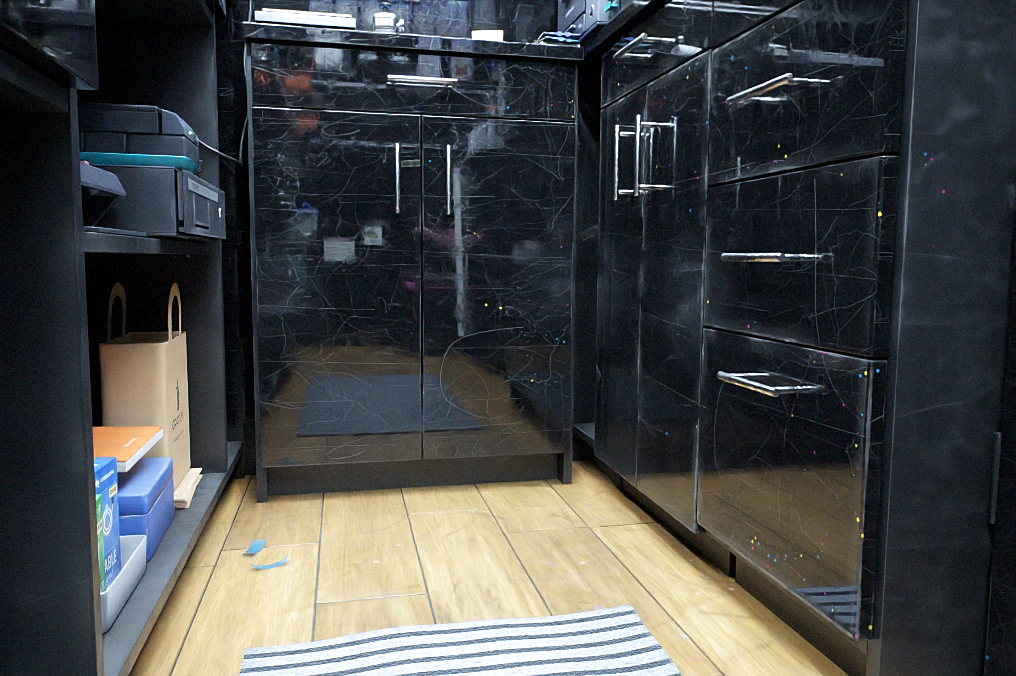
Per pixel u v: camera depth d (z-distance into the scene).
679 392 1.114
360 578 1.084
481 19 1.603
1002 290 0.720
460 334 1.446
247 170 1.529
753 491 0.916
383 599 1.017
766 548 0.889
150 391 1.095
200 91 1.259
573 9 1.502
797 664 0.862
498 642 0.894
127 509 0.921
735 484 0.958
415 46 1.361
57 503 0.606
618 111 1.342
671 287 1.136
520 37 1.625
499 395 1.475
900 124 0.690
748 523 0.928
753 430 0.914
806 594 0.813
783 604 0.962
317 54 1.340
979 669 0.759
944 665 0.748
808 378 0.805
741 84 0.930
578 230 1.673
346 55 1.351
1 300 0.583
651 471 1.220
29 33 0.459
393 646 0.882
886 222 0.697
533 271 1.466
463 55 1.402
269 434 1.385
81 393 0.602
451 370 1.449
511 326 1.467
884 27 0.685
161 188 0.940
